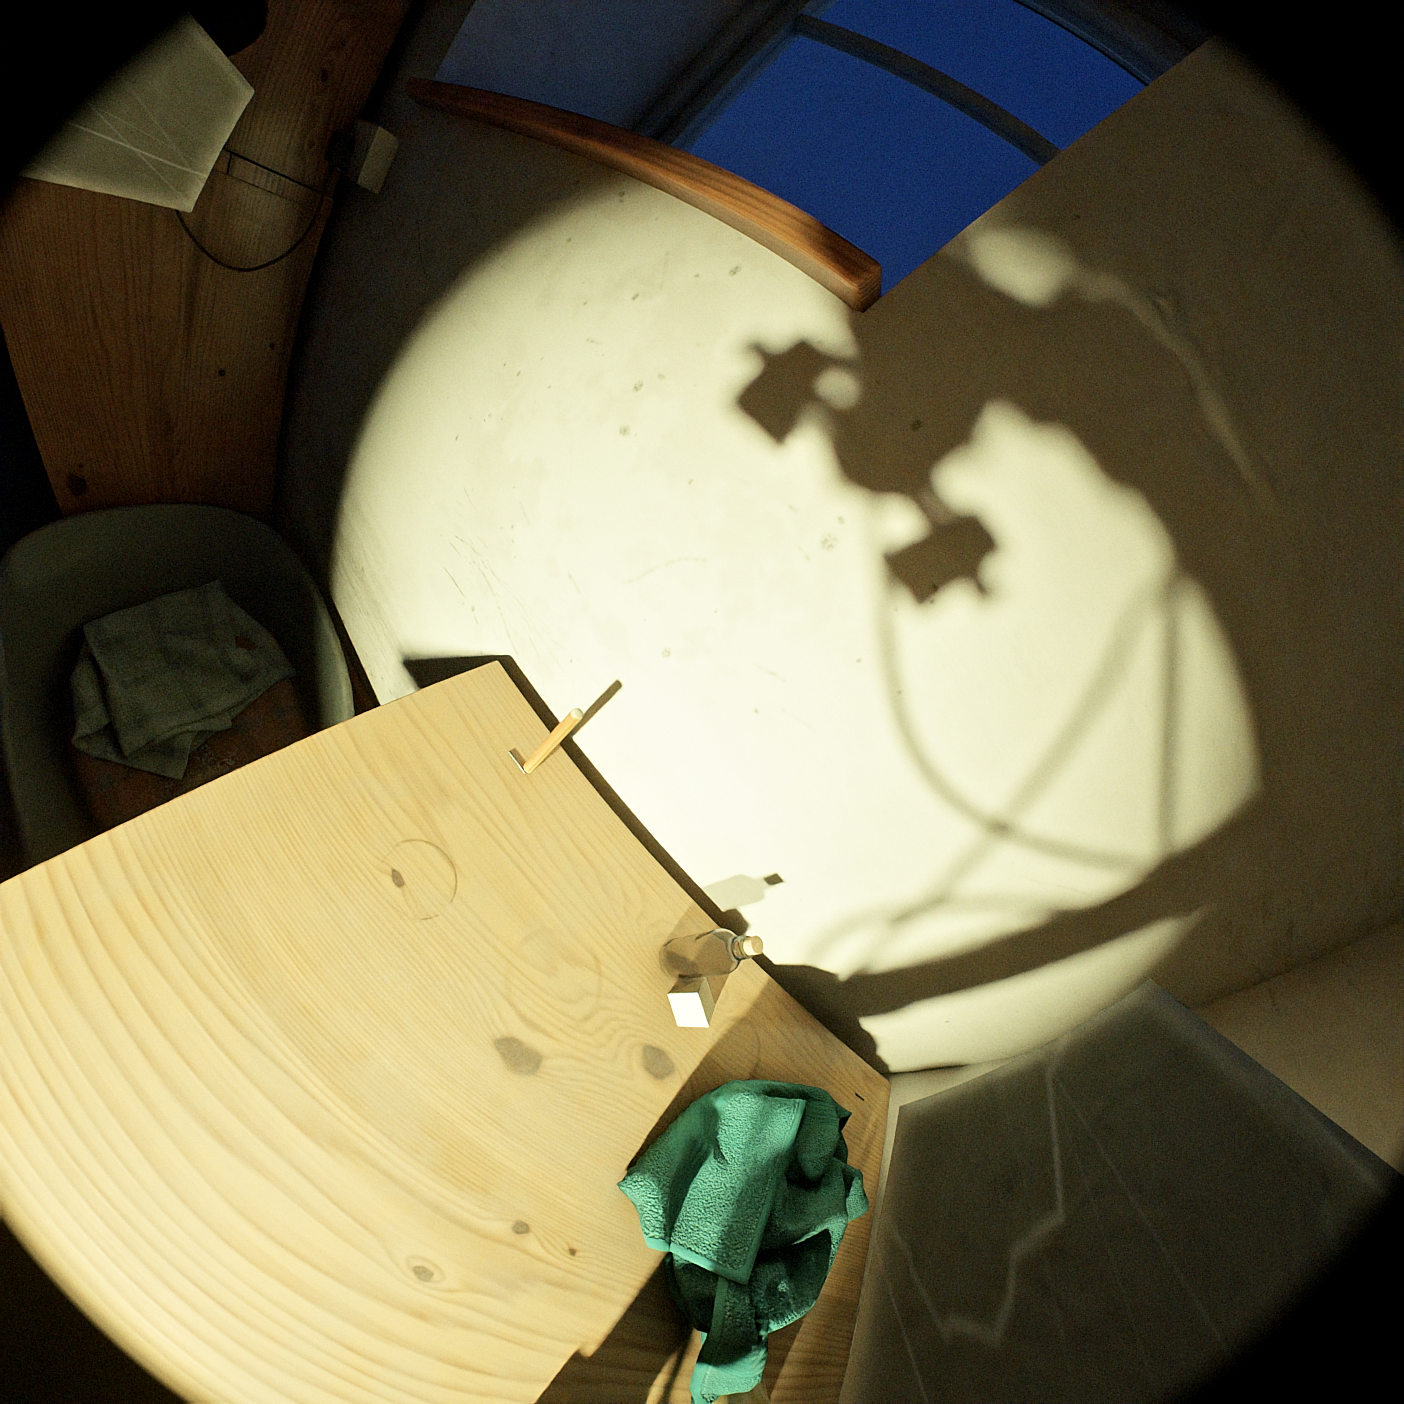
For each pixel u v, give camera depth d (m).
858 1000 0.366
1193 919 0.168
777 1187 0.161
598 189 0.167
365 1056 0.127
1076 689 0.185
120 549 0.292
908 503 0.199
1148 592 0.144
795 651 0.265
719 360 0.206
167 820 0.108
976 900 0.265
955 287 0.129
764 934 0.382
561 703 0.378
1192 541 0.119
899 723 0.250
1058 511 0.158
